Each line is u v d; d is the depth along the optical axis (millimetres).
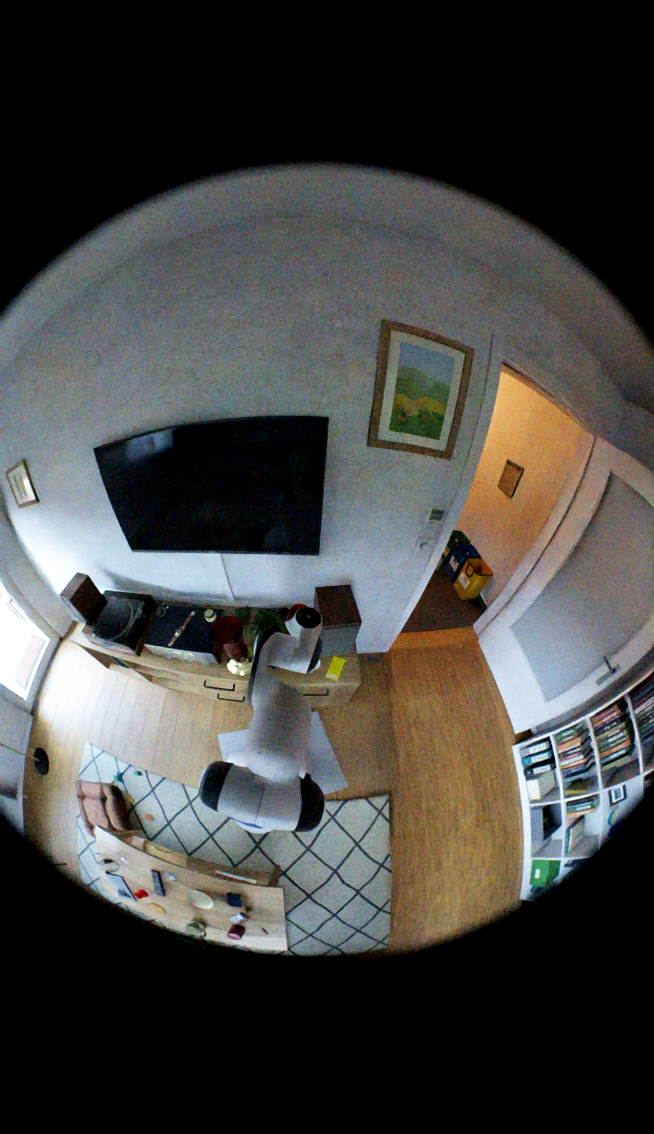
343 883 401
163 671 1144
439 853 487
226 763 274
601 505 605
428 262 230
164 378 518
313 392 617
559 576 983
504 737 1086
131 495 748
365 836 696
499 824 514
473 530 2344
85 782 510
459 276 241
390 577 1192
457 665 1647
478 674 1560
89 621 990
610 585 566
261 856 556
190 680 1035
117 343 360
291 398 628
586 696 572
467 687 1483
